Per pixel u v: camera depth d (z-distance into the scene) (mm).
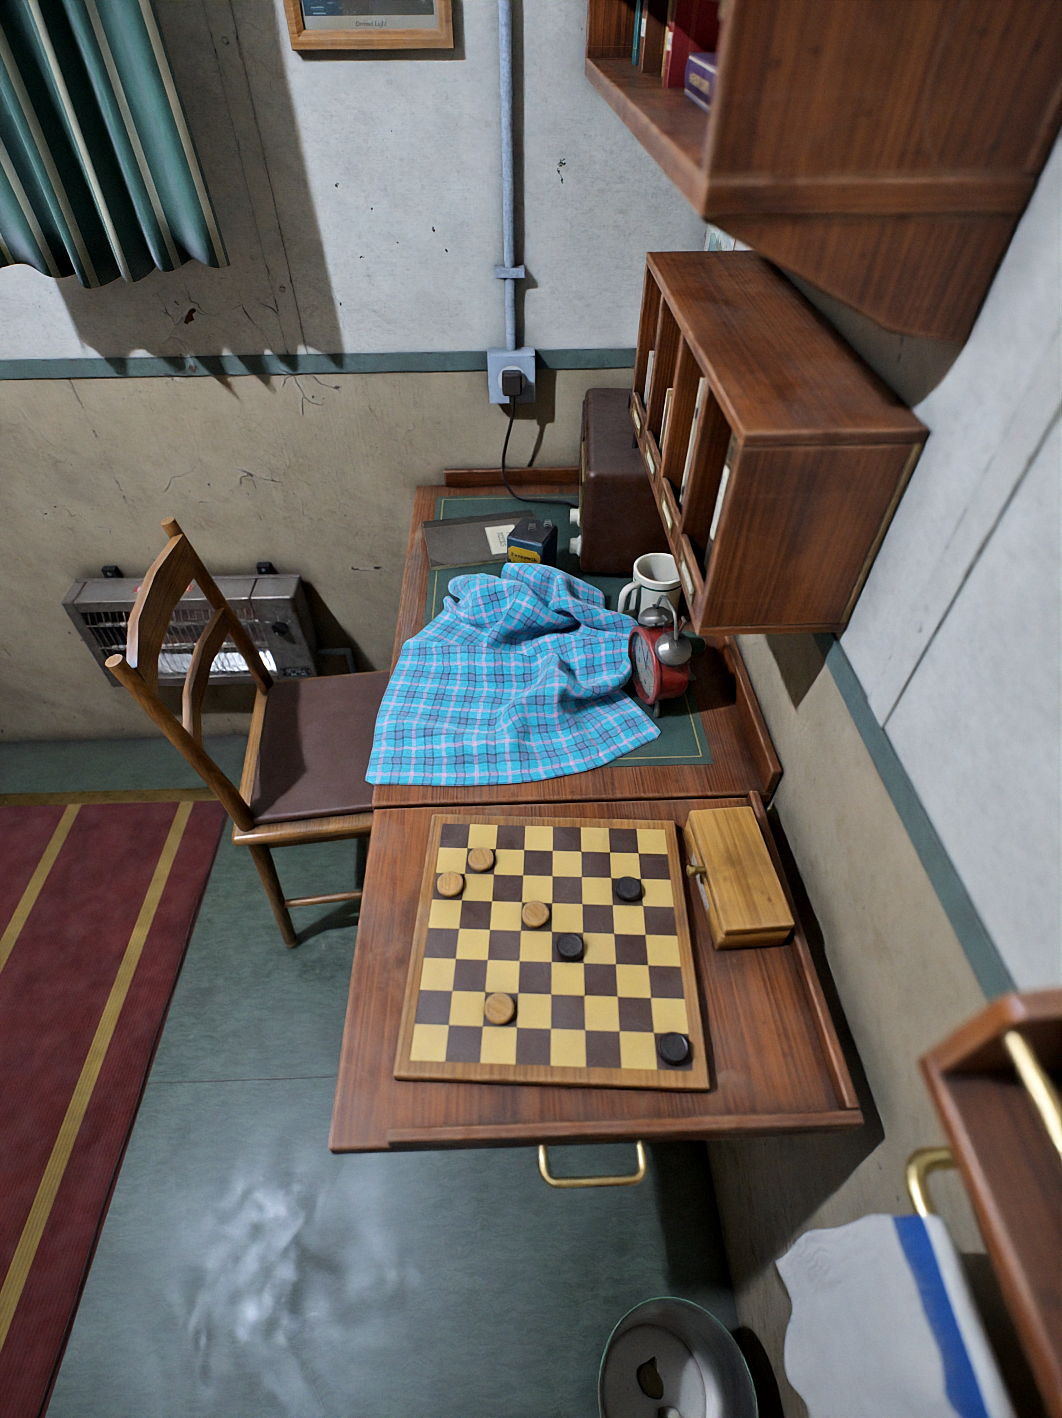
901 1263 467
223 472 1405
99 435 1341
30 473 1393
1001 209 444
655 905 779
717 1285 1155
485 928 762
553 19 945
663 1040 674
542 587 1127
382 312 1201
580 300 1198
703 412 658
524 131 1031
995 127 415
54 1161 1276
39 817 1790
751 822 811
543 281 1175
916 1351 450
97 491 1426
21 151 914
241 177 1059
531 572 1117
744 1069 678
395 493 1451
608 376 1292
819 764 770
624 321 1224
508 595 1073
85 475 1400
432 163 1054
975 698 508
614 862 817
